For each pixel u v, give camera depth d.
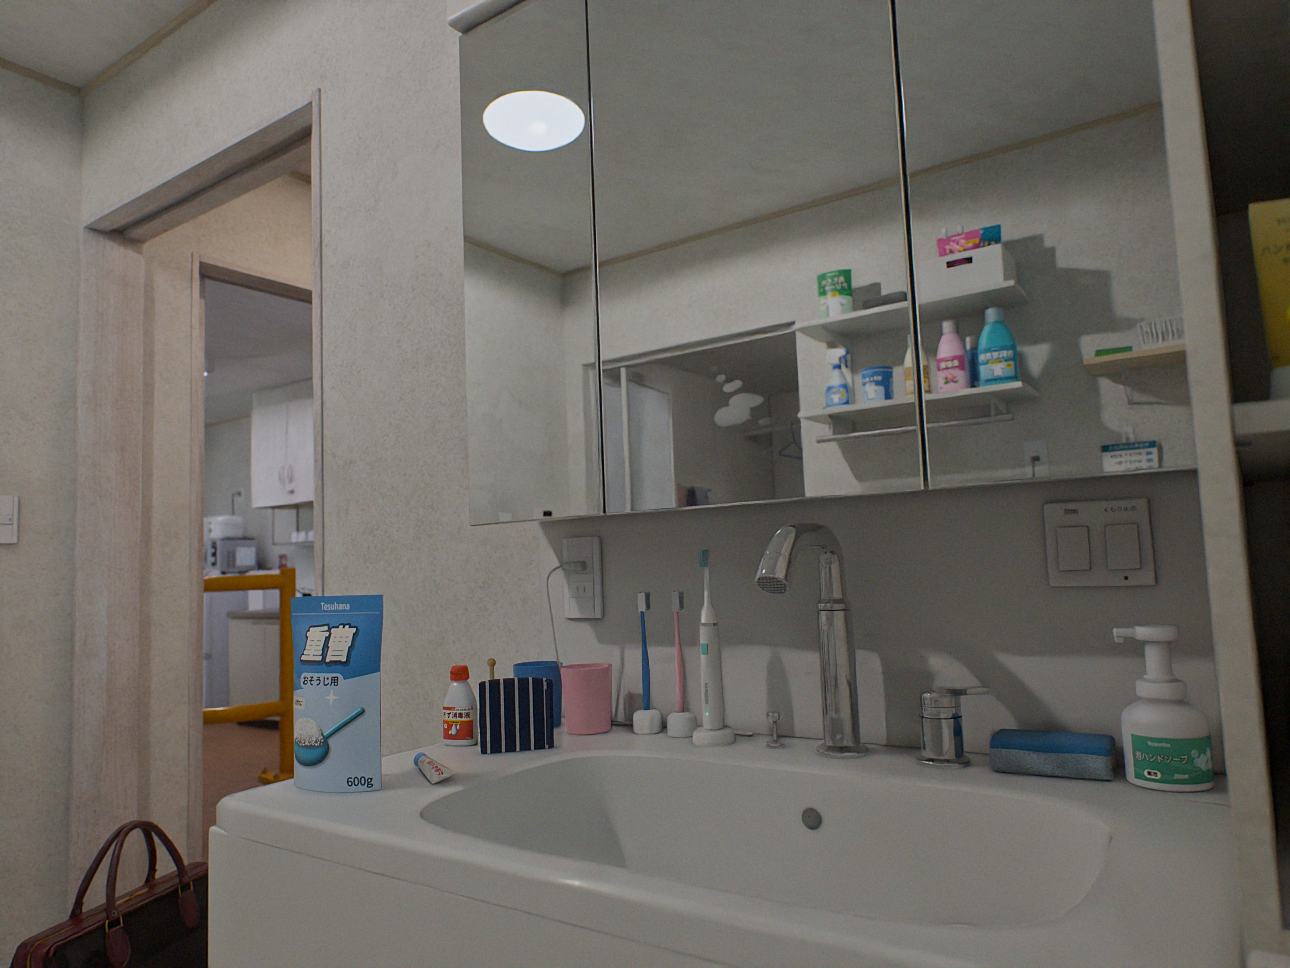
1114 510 0.910
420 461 1.566
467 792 0.936
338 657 0.940
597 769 1.066
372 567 1.627
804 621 1.112
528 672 1.237
